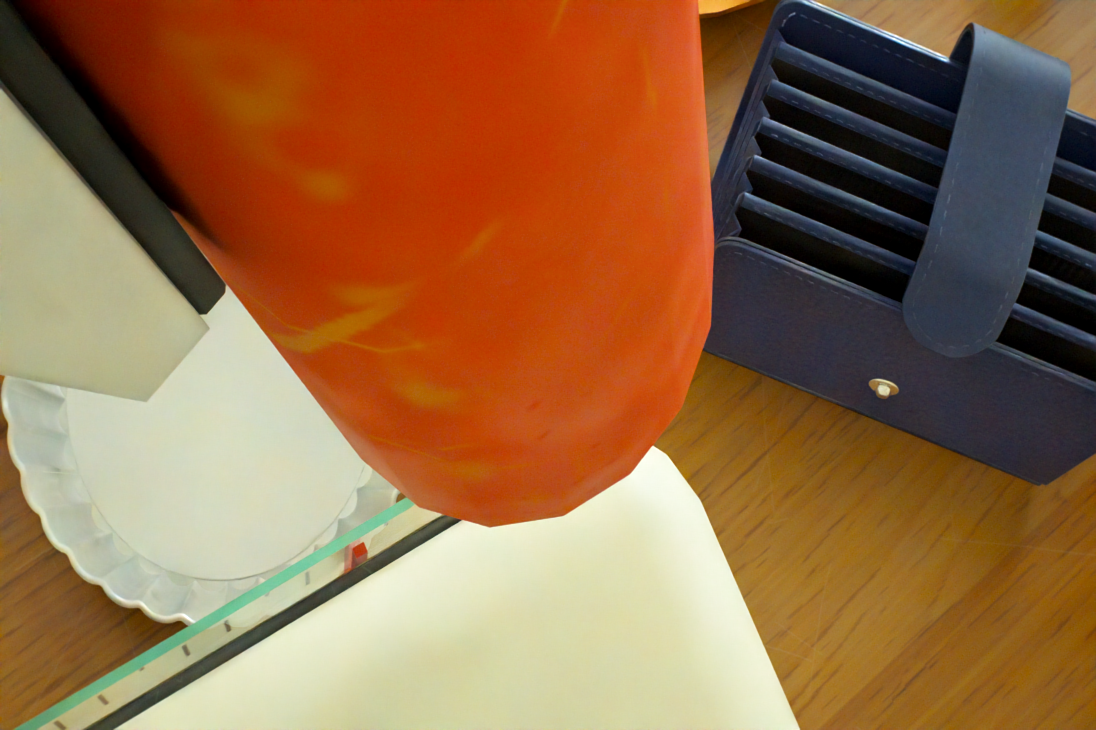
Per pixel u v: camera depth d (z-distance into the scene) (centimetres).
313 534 38.8
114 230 7.2
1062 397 37.0
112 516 38.2
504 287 8.8
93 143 7.0
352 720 21.9
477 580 22.8
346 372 9.8
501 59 6.9
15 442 36.6
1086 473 42.4
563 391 10.5
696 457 40.9
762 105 36.4
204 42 6.2
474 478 11.5
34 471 36.6
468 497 12.0
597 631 22.7
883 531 41.2
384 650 22.3
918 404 40.0
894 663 40.3
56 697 37.2
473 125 7.2
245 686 22.1
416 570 23.0
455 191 7.6
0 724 36.9
